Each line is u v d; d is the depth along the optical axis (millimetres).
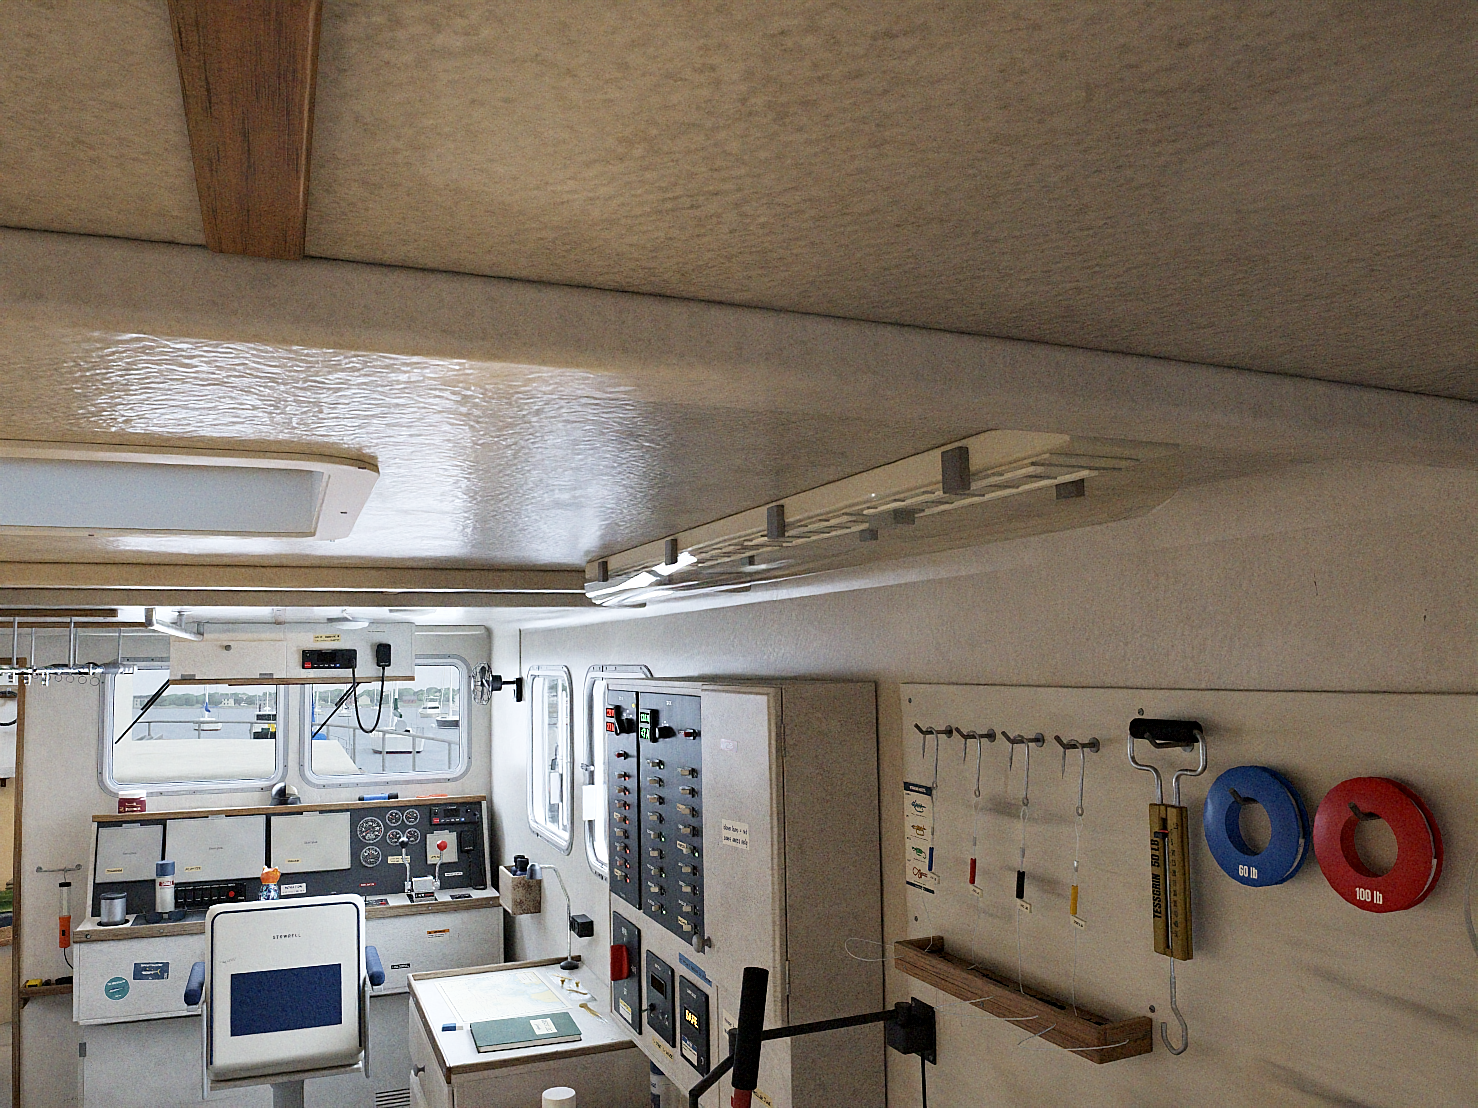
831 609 1848
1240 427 602
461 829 4487
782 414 707
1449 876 835
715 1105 1850
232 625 3976
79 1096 3640
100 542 1346
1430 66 285
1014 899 1350
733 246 415
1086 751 1237
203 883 4042
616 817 2398
